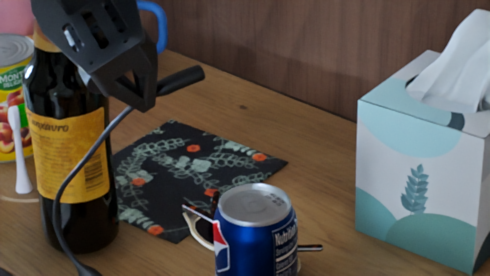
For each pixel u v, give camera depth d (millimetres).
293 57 1307
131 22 728
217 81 1255
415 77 996
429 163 925
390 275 951
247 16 1320
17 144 1049
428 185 935
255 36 1326
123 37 722
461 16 1162
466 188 913
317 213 1031
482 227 933
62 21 756
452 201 927
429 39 1195
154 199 1053
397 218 970
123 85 802
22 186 1067
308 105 1203
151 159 1113
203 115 1190
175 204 1045
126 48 714
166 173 1091
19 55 1091
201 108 1203
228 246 818
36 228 1021
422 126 915
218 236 824
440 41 1189
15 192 1073
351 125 1165
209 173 1089
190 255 981
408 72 982
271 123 1173
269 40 1317
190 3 1361
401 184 952
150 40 777
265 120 1178
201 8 1354
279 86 1337
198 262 972
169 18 1390
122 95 804
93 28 763
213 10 1345
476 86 934
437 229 949
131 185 1074
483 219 930
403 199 957
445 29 1179
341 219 1022
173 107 1206
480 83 932
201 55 1386
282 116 1184
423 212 950
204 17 1358
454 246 945
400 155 940
